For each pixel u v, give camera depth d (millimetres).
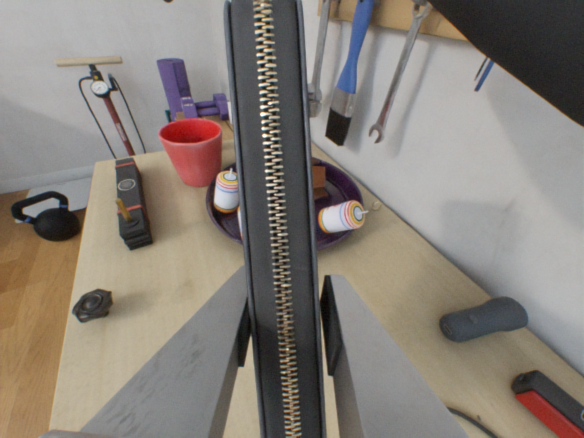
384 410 52
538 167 247
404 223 400
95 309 247
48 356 743
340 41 451
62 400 213
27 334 787
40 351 752
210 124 445
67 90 1153
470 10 58
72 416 205
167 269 317
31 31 986
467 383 235
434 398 55
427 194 374
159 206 407
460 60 284
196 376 55
